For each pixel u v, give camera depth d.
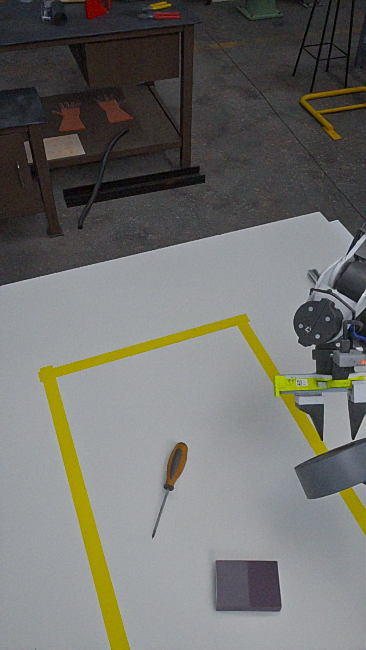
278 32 4.497
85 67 2.651
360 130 3.453
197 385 1.167
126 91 3.366
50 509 0.981
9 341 1.240
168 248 1.464
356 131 3.444
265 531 0.961
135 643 0.842
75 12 2.592
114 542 0.944
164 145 2.982
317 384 0.840
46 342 1.240
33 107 2.341
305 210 2.886
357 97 3.752
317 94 3.705
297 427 1.102
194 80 3.886
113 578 0.905
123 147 2.933
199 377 1.181
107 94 3.336
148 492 1.005
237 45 4.308
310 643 0.846
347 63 3.731
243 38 4.403
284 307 1.325
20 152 2.356
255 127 3.457
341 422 1.112
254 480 1.024
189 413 1.120
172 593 0.891
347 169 3.153
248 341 1.251
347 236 1.514
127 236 2.720
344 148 3.306
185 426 1.100
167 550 0.936
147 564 0.921
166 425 1.100
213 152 3.253
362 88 3.784
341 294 0.798
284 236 1.505
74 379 1.173
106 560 0.924
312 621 0.867
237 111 3.593
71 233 2.729
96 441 1.074
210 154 3.238
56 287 1.358
